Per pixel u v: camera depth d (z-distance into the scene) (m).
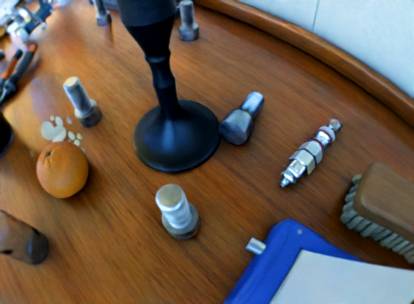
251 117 0.262
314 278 0.149
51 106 0.318
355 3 0.241
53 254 0.209
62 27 0.462
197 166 0.255
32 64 0.392
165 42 0.168
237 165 0.253
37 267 0.201
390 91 0.266
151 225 0.225
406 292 0.095
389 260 0.187
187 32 0.357
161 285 0.196
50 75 0.361
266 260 0.171
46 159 0.205
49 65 0.379
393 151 0.251
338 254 0.173
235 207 0.231
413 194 0.172
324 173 0.243
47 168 0.204
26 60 0.366
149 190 0.244
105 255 0.210
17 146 0.285
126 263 0.206
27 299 0.181
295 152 0.243
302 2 0.303
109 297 0.189
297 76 0.320
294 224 0.184
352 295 0.121
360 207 0.182
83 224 0.226
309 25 0.324
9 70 0.363
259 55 0.346
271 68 0.329
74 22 0.466
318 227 0.214
